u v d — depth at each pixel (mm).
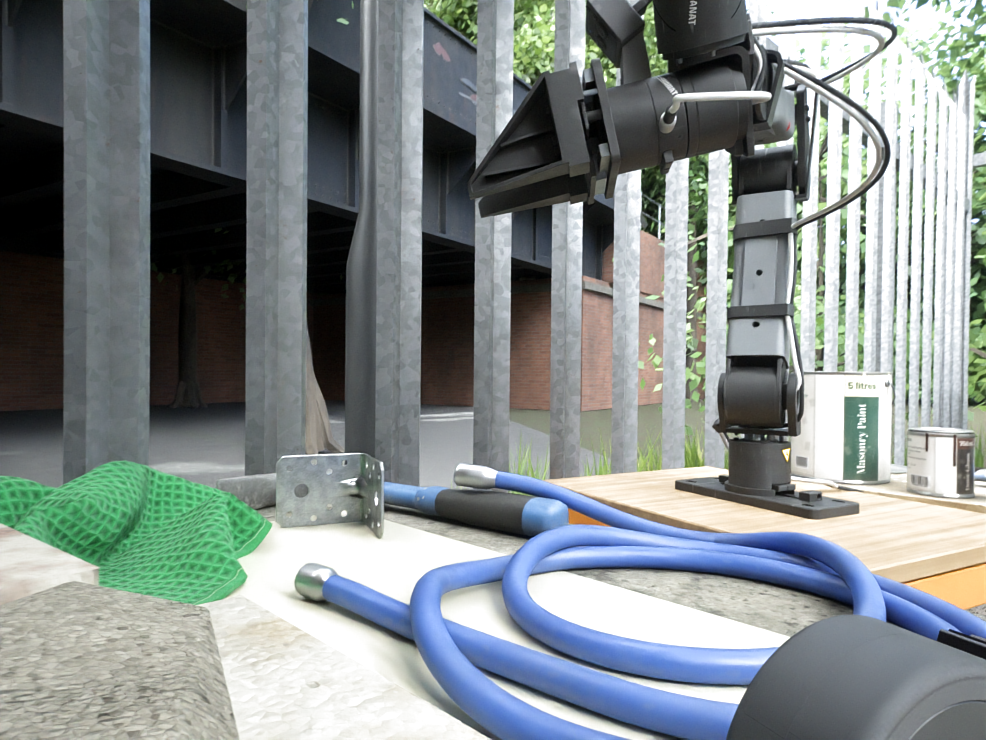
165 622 127
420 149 808
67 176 565
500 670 264
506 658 263
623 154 488
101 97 578
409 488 574
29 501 408
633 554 418
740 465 724
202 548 387
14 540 227
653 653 266
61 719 90
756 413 702
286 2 695
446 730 111
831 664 135
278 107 693
